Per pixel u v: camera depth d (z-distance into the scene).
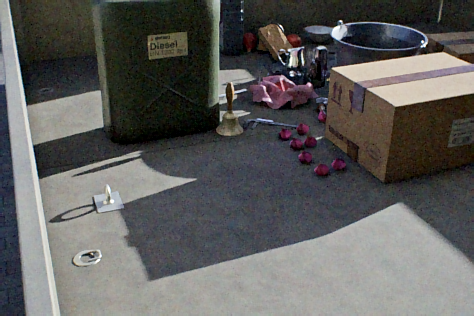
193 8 1.565
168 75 1.623
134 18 1.513
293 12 2.643
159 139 1.704
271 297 1.107
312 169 1.554
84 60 2.332
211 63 1.666
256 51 2.462
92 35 2.357
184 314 1.064
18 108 0.908
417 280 1.156
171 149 1.648
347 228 1.312
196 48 1.622
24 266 0.565
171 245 1.249
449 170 1.558
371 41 2.041
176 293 1.114
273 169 1.552
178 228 1.305
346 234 1.292
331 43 2.577
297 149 1.657
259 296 1.109
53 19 2.275
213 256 1.216
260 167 1.561
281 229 1.306
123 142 1.667
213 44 1.647
